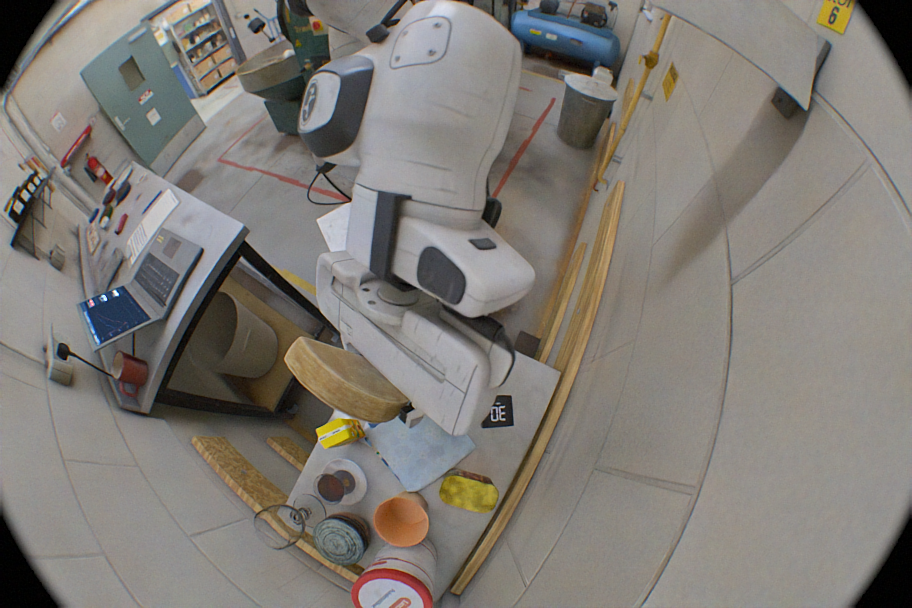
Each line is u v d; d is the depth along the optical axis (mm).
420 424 548
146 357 470
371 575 276
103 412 282
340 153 171
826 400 61
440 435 539
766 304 144
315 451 523
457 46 108
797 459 65
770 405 108
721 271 225
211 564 225
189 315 539
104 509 120
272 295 1529
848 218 57
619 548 174
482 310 140
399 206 147
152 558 134
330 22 208
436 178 144
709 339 213
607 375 439
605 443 329
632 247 572
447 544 449
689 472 158
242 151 2178
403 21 115
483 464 519
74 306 380
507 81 127
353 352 280
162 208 684
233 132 2387
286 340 1195
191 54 2377
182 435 512
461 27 103
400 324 197
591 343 604
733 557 67
